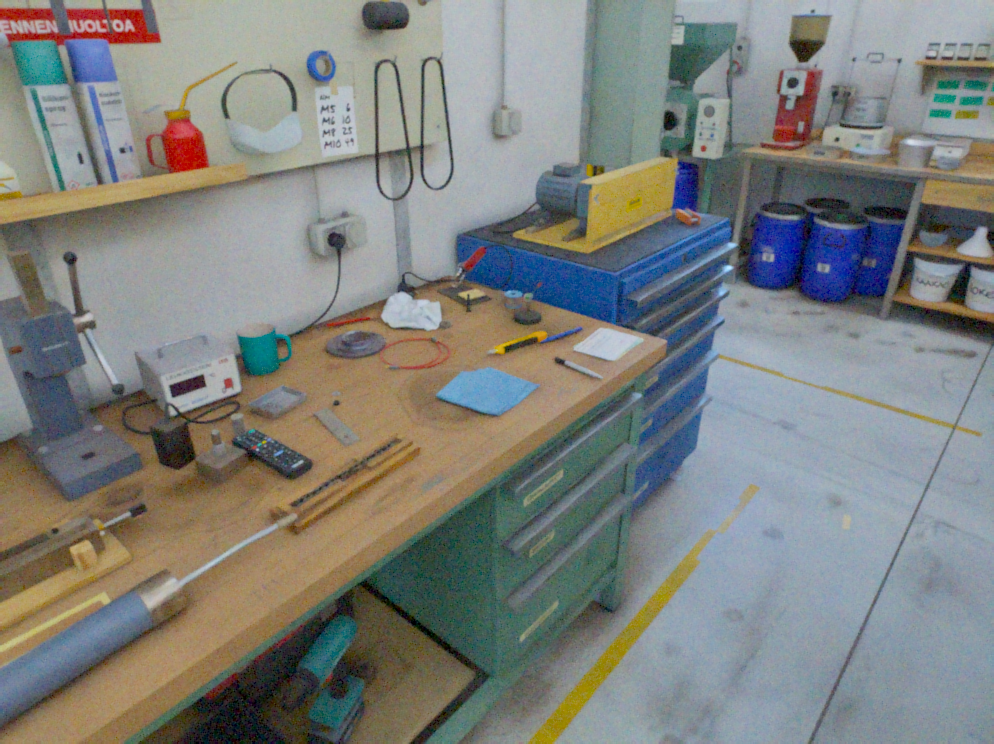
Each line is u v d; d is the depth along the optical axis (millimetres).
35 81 1030
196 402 1324
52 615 878
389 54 1604
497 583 1399
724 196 4960
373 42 1561
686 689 1760
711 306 2126
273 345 1459
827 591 2058
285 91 1431
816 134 4375
